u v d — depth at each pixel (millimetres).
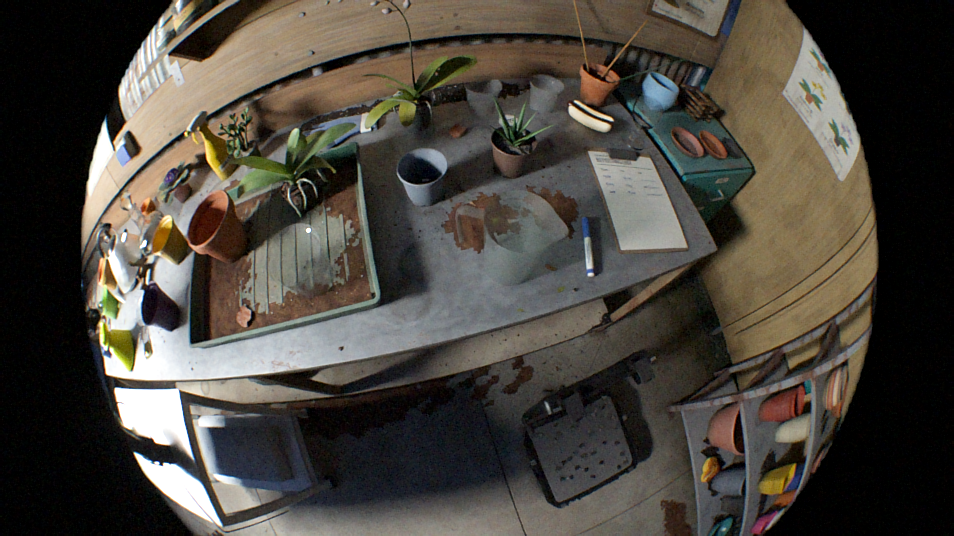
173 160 610
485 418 1240
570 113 803
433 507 1021
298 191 576
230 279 550
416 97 695
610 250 640
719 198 912
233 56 491
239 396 976
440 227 641
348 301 552
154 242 474
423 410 1237
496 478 1107
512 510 1029
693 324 1459
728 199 1062
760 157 879
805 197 659
